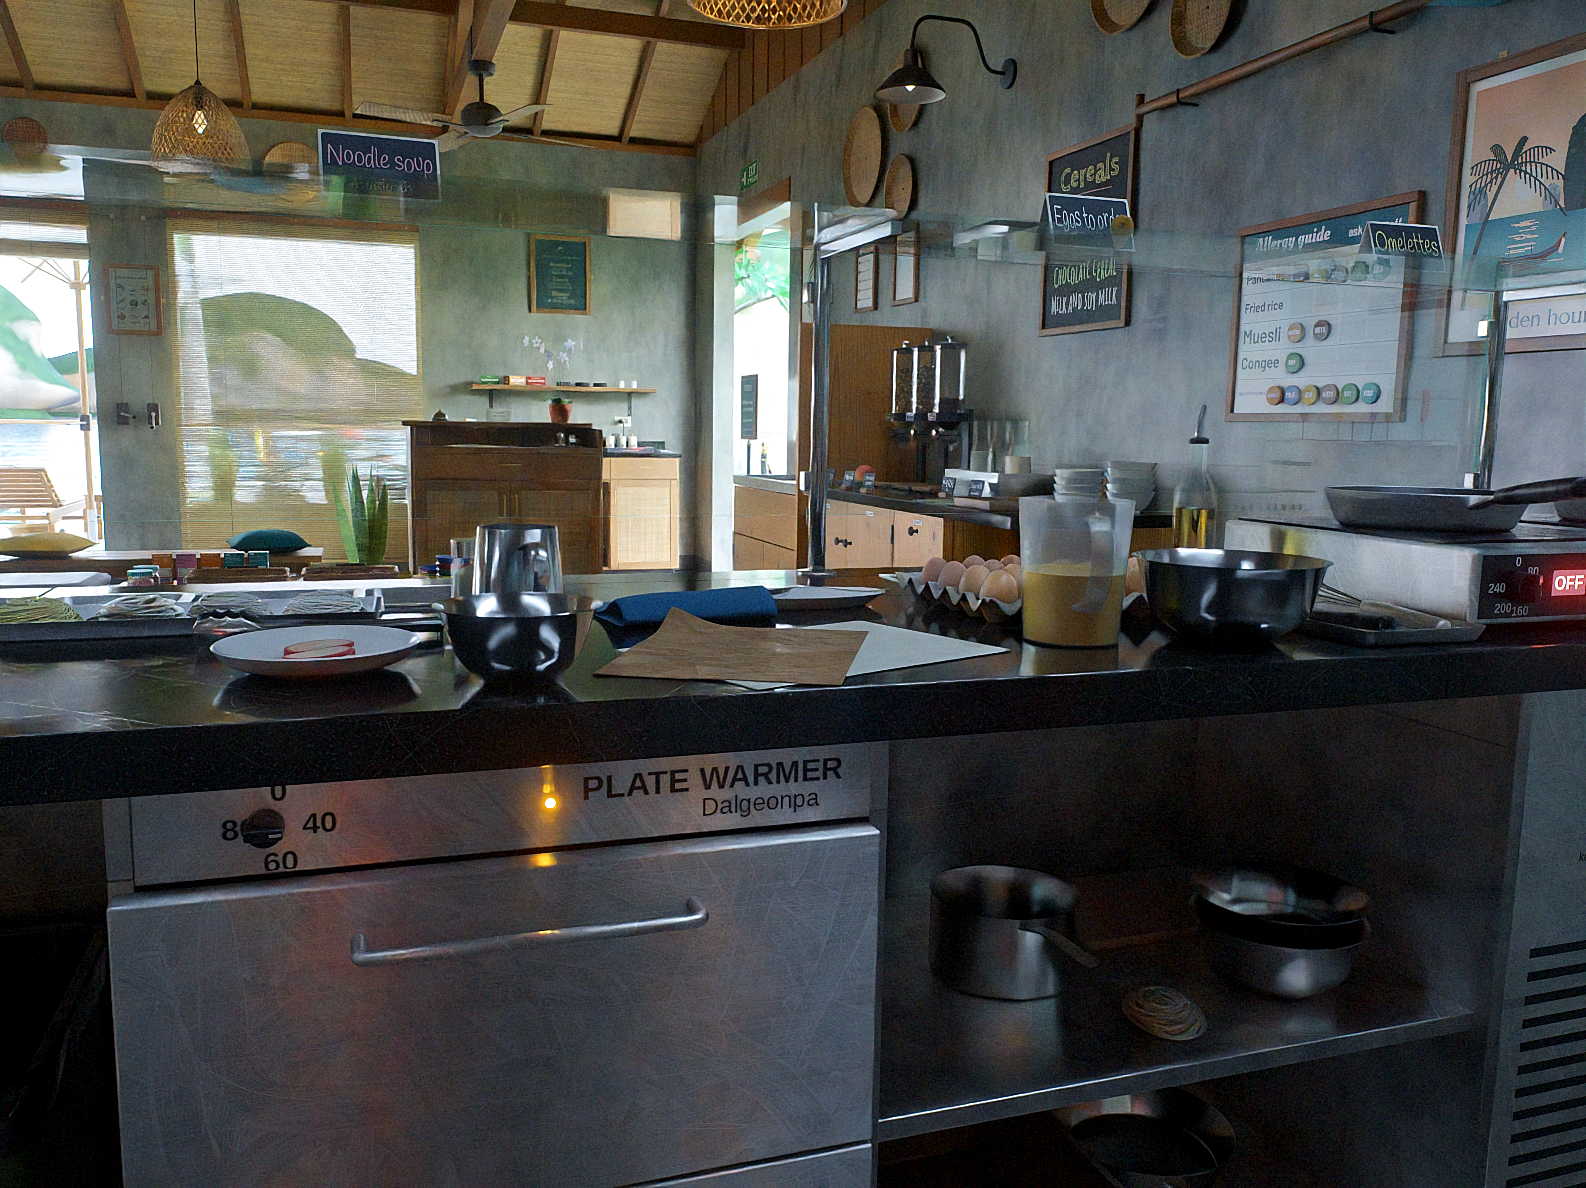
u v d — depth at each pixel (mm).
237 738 885
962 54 5134
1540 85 2651
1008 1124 1601
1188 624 1259
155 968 885
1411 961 1484
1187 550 1392
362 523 6180
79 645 1167
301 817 935
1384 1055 1528
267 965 911
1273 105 3429
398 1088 955
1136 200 4036
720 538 8975
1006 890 1569
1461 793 1409
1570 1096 1443
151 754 867
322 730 903
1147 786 1831
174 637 1216
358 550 6248
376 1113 952
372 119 8398
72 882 1373
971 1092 1215
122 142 7851
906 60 4616
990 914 1576
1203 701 1158
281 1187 936
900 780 1695
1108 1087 1245
